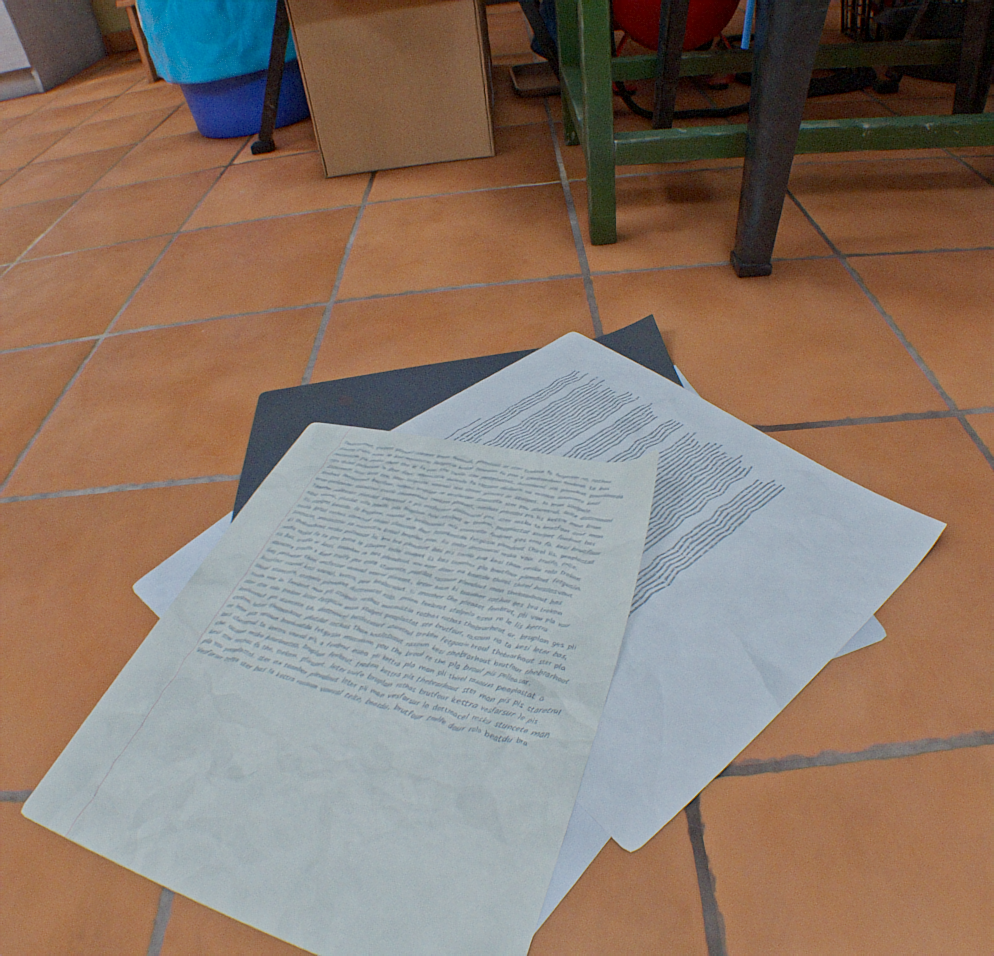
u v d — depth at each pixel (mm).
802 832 398
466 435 685
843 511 569
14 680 535
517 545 580
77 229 1245
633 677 485
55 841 437
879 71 1440
